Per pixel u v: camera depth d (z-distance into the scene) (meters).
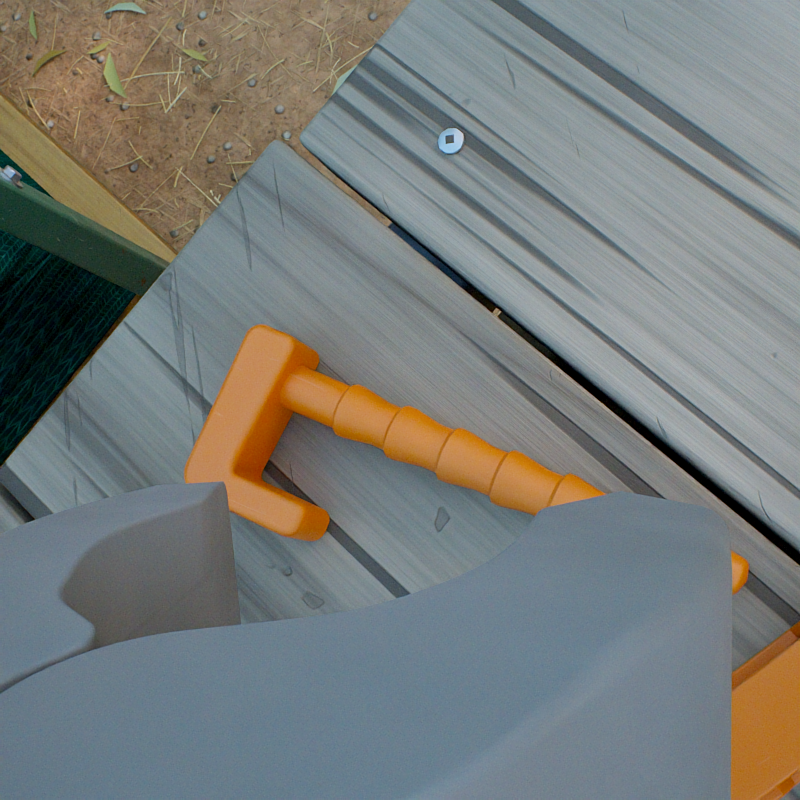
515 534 0.306
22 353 1.091
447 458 0.299
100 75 1.417
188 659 0.129
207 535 0.193
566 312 0.312
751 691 0.268
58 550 0.161
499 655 0.126
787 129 0.303
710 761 0.150
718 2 0.314
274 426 0.321
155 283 0.350
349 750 0.111
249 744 0.113
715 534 0.171
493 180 0.324
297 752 0.111
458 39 0.334
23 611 0.143
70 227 0.886
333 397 0.310
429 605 0.138
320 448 0.326
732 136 0.307
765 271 0.299
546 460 0.307
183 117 1.374
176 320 0.346
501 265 0.320
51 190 1.215
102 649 0.132
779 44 0.307
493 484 0.295
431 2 0.339
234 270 0.343
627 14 0.321
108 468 0.344
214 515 0.201
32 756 0.113
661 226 0.309
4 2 1.476
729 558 0.166
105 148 1.399
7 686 0.128
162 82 1.390
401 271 0.327
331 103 0.343
